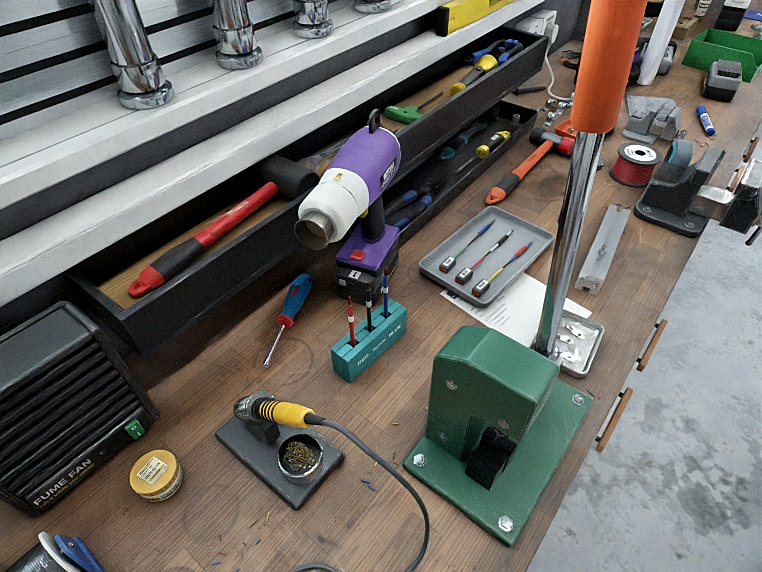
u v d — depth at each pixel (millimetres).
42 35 535
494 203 1005
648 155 1039
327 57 770
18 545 567
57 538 511
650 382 1816
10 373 483
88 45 572
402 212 996
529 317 803
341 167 638
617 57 290
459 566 549
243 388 713
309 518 586
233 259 658
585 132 327
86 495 607
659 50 1341
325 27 752
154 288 634
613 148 1171
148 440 657
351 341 691
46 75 552
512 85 1126
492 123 1253
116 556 558
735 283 2170
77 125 570
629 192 1046
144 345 602
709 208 934
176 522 584
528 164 1081
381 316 731
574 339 765
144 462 601
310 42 748
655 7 1794
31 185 516
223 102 657
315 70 802
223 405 693
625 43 285
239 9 633
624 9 273
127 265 684
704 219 957
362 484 614
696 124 1250
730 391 1787
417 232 957
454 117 973
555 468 615
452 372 503
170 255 647
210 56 702
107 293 636
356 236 817
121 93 592
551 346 483
